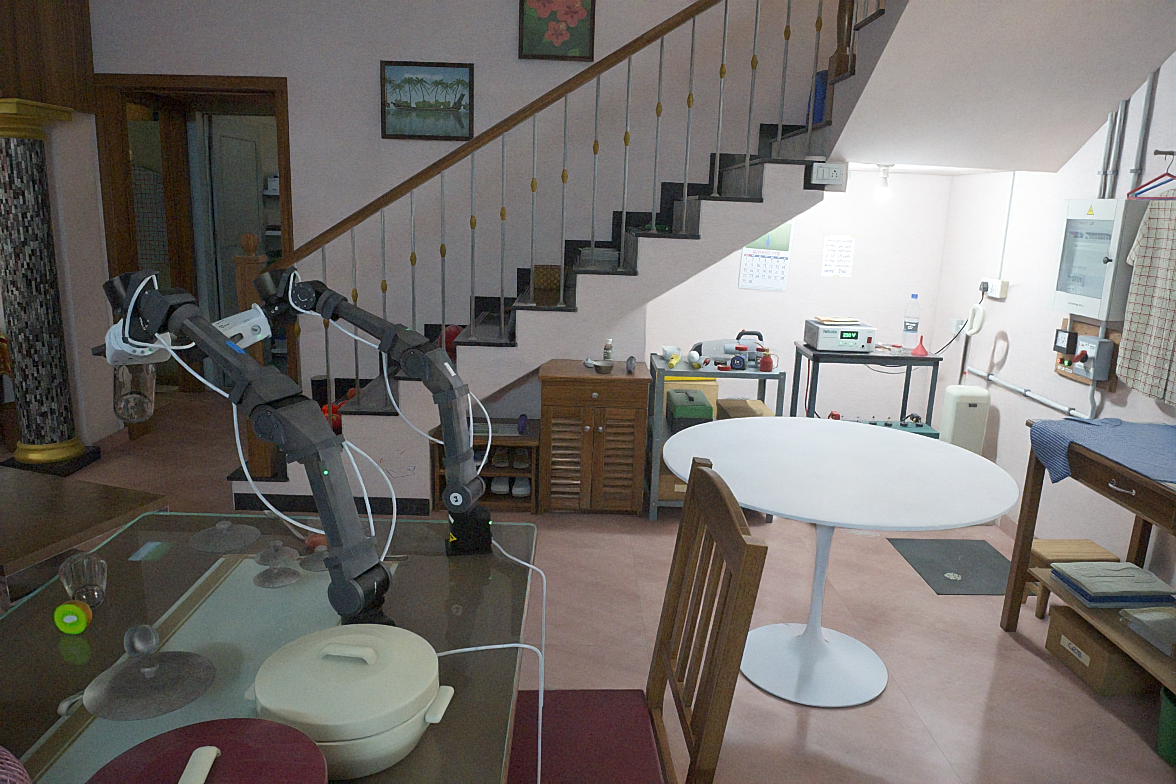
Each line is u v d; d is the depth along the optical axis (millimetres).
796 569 3372
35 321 3966
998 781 2114
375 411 3674
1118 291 2983
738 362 3743
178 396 5835
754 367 3829
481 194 4488
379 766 988
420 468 3758
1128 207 2911
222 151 5954
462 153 3445
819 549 2552
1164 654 2287
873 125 3232
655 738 1628
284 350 7166
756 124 4432
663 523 3819
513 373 3659
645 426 3757
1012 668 2663
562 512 3900
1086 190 3287
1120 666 2491
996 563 3480
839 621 2949
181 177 5599
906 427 3877
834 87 3392
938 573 3365
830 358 3956
